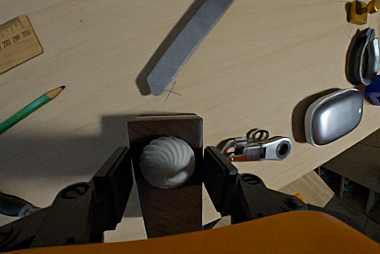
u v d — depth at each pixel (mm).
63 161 118
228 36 120
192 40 103
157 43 111
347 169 1157
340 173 1243
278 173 171
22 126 104
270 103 145
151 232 107
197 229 115
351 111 141
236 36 121
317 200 453
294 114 154
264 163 162
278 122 152
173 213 106
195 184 103
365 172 1000
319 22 133
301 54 138
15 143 105
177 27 111
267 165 164
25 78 96
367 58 155
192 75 123
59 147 115
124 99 117
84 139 118
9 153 106
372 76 152
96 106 114
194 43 104
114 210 58
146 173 76
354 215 1165
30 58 92
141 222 151
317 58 143
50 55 96
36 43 90
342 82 159
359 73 145
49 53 96
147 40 109
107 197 53
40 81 99
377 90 155
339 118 139
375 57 147
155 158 72
